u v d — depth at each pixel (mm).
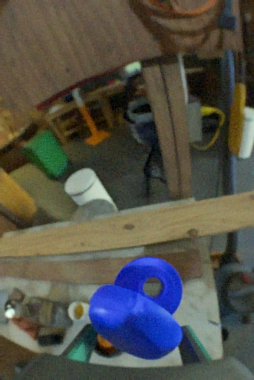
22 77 237
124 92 497
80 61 233
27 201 2228
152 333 76
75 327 456
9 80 233
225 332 486
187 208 563
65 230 692
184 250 503
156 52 221
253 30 1015
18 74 228
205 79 2430
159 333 76
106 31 181
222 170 649
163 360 333
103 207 1203
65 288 553
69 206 2149
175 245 522
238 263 729
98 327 97
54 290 561
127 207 1811
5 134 3396
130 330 78
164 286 146
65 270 576
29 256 692
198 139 423
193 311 391
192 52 2003
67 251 624
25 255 691
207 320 362
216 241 1287
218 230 480
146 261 172
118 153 2501
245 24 1050
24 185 3117
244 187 1466
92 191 1370
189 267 450
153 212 600
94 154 2738
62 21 149
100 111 3257
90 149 2910
